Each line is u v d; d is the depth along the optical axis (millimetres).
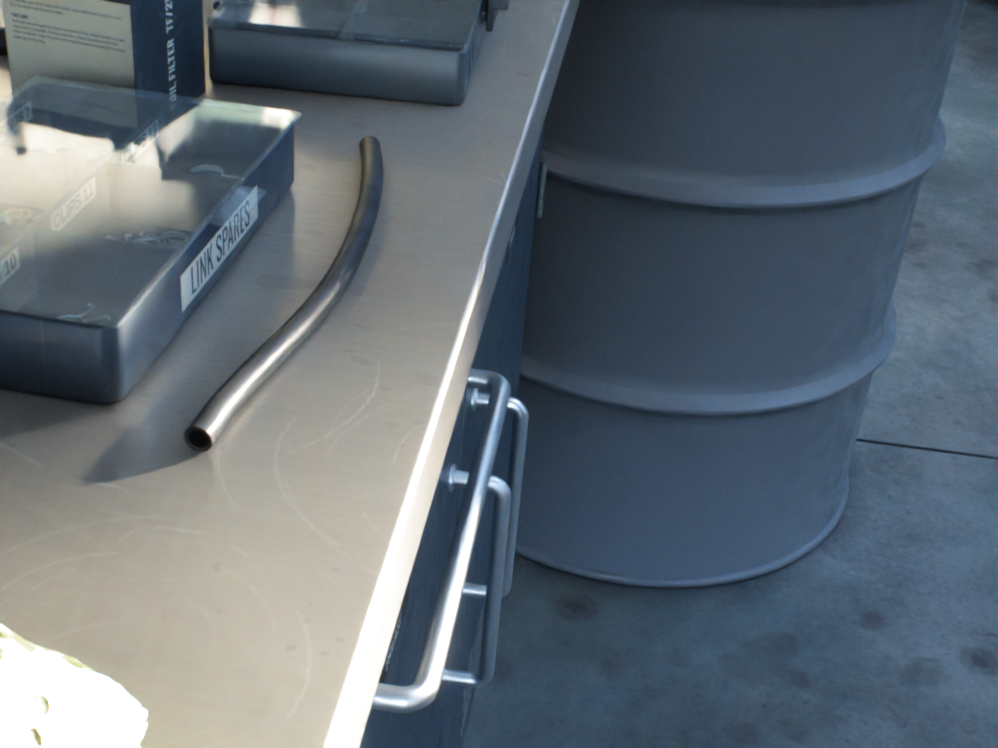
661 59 1484
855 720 1663
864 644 1777
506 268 1179
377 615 433
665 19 1462
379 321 578
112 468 481
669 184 1546
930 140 1687
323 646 415
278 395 526
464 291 604
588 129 1553
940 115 3397
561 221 1623
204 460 489
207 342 555
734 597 1837
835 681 1716
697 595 1835
